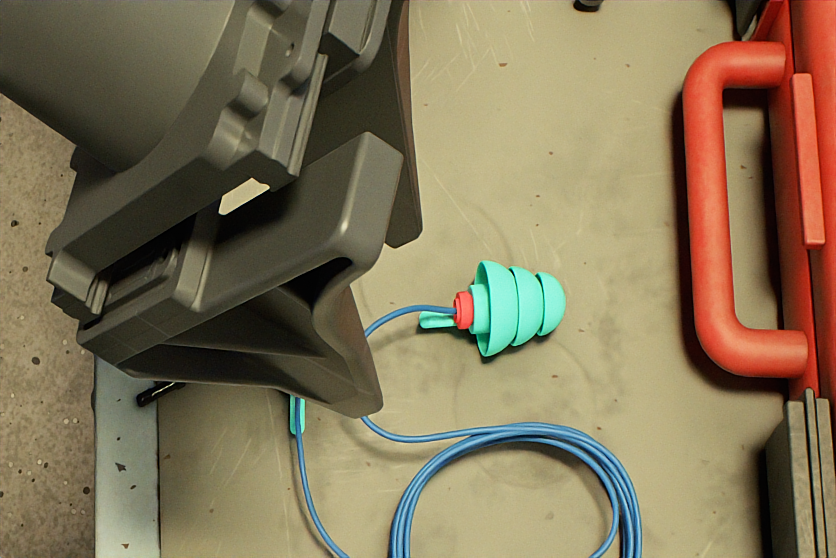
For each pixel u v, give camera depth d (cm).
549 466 56.8
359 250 28.2
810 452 51.3
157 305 32.7
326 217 28.6
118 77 30.0
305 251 28.9
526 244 59.6
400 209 39.7
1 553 152.5
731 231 59.1
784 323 57.0
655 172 60.1
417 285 59.5
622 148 60.6
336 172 28.8
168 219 31.4
